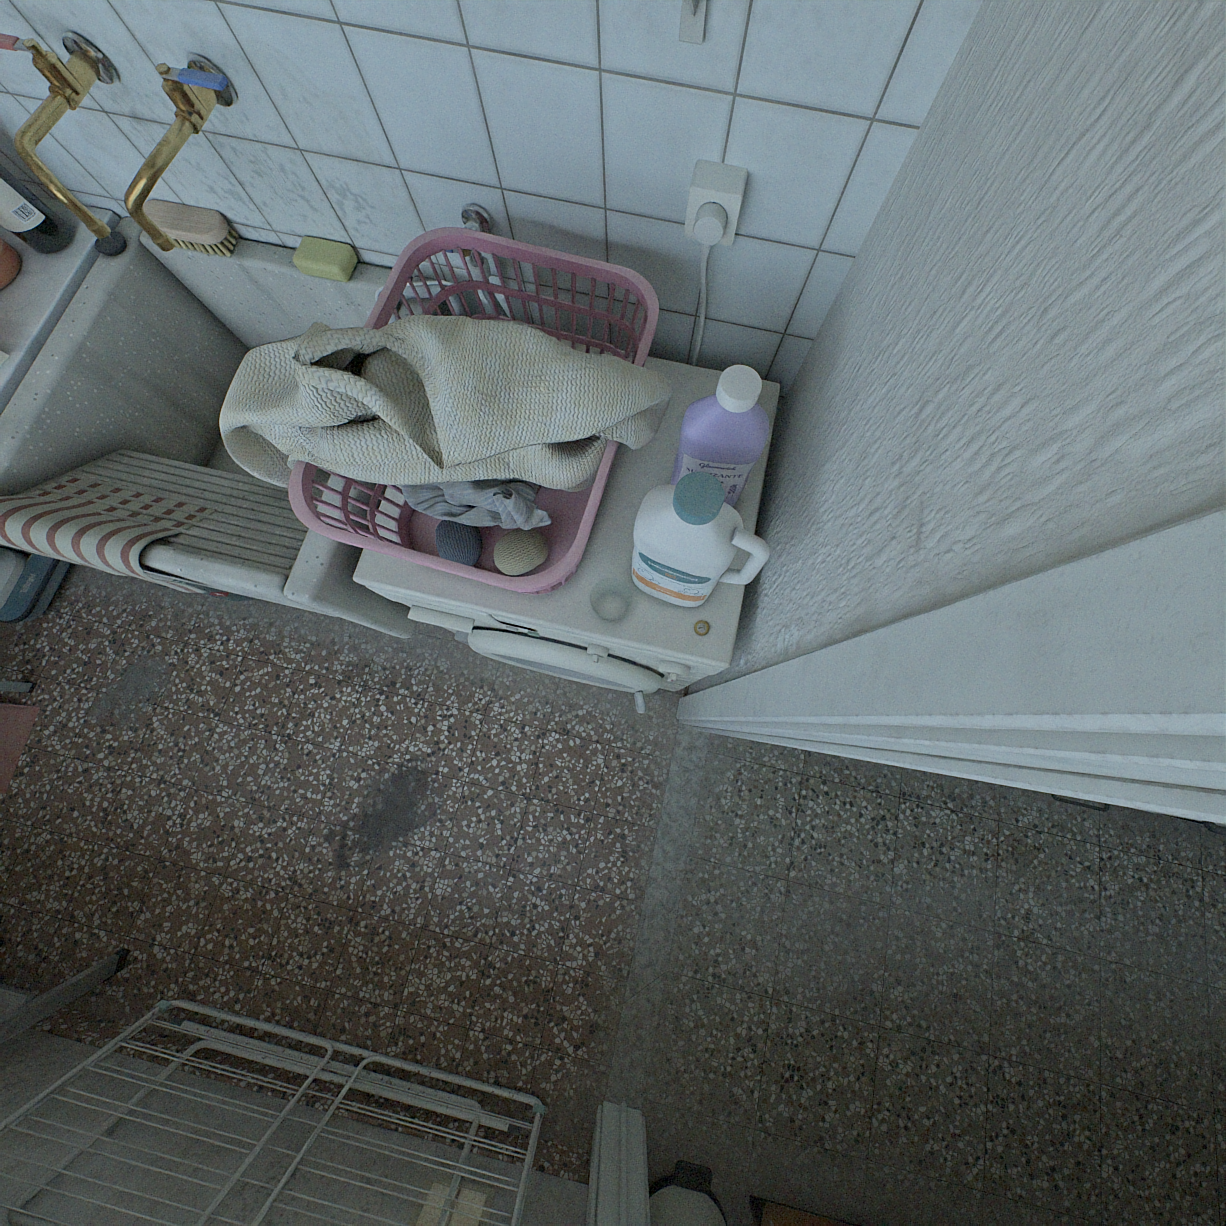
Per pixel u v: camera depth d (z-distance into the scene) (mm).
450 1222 1036
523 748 1507
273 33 571
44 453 811
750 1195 1249
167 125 709
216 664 1557
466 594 750
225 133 701
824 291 723
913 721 273
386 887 1411
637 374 553
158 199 842
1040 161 290
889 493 394
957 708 235
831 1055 1326
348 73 592
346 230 814
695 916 1403
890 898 1420
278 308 961
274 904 1397
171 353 969
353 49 568
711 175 588
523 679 1558
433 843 1440
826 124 534
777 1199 1251
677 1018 1342
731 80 517
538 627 773
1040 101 304
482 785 1480
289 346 495
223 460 1094
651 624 742
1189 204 188
